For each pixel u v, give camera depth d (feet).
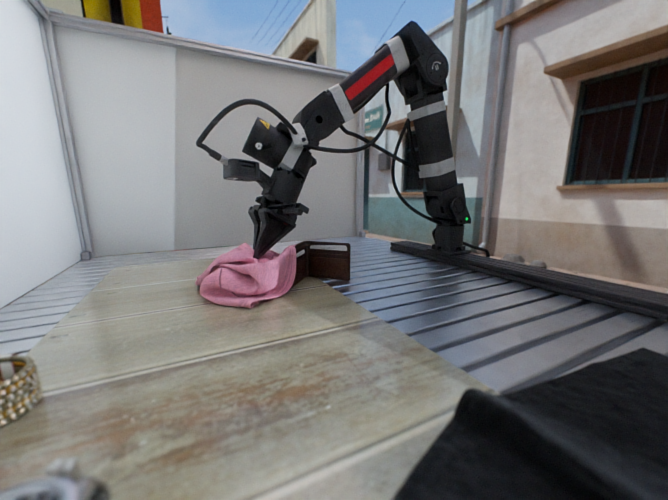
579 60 9.954
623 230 10.442
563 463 0.493
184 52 2.512
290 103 2.977
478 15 14.202
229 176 1.427
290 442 0.602
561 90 11.606
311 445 0.594
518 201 13.487
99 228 2.478
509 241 14.045
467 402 0.645
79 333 1.090
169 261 2.290
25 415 0.682
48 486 0.360
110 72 2.325
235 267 1.418
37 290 1.605
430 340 1.021
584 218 11.394
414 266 2.066
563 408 0.677
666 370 0.817
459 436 0.598
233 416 0.674
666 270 9.625
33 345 1.010
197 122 2.650
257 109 2.851
